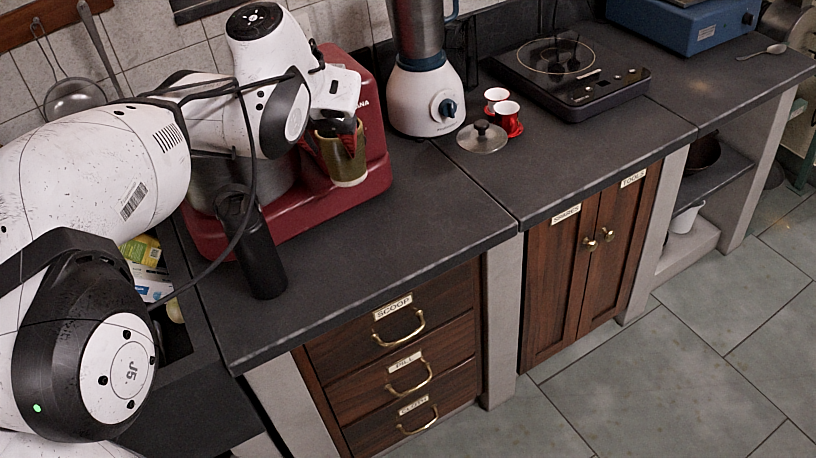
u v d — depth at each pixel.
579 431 1.623
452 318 1.328
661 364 1.748
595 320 1.712
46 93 1.071
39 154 0.338
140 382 0.327
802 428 1.510
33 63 1.063
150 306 0.400
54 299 0.297
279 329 0.994
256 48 0.609
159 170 0.420
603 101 1.331
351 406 1.314
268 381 1.091
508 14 1.604
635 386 1.705
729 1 1.495
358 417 1.374
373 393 1.329
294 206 1.097
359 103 1.062
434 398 1.495
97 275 0.324
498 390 1.642
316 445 1.316
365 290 1.040
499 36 1.635
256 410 1.148
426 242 1.113
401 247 1.110
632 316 1.857
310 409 1.217
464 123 1.391
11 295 0.301
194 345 0.984
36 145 0.342
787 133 2.277
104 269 0.335
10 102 1.079
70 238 0.324
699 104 1.365
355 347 1.188
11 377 0.278
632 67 1.408
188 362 0.958
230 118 0.622
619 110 1.375
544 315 1.531
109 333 0.307
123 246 1.262
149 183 0.409
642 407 1.650
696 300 1.912
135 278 1.272
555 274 1.432
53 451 0.336
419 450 1.638
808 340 1.724
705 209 2.036
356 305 1.022
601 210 1.355
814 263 1.953
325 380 1.203
